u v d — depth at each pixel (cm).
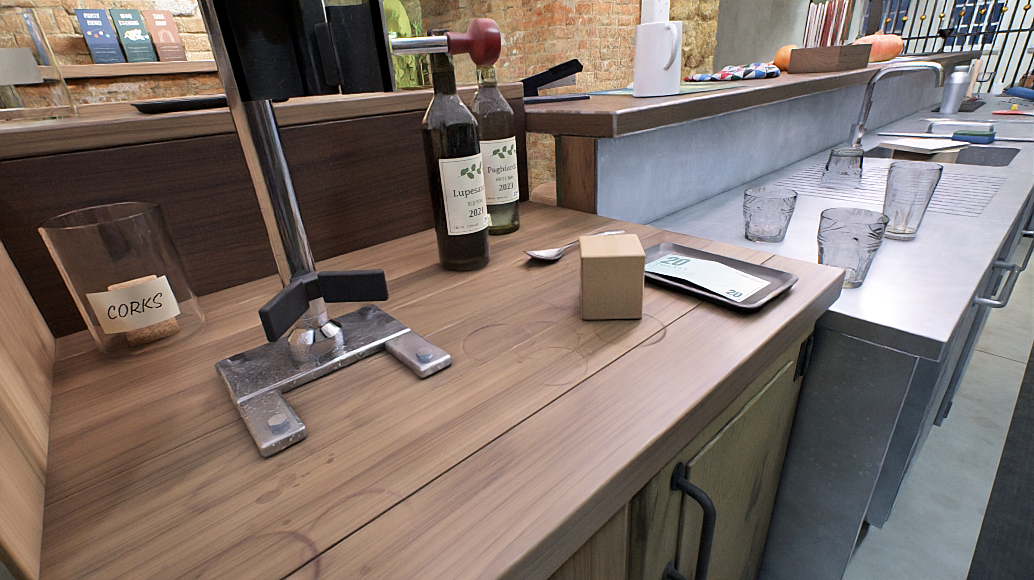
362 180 74.2
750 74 138.1
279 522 30.0
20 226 50.7
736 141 114.9
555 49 326.1
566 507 29.7
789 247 82.1
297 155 67.0
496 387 41.4
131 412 41.4
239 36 30.5
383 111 73.2
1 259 47.4
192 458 35.8
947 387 135.5
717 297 51.3
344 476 33.2
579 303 54.9
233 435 37.8
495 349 47.0
